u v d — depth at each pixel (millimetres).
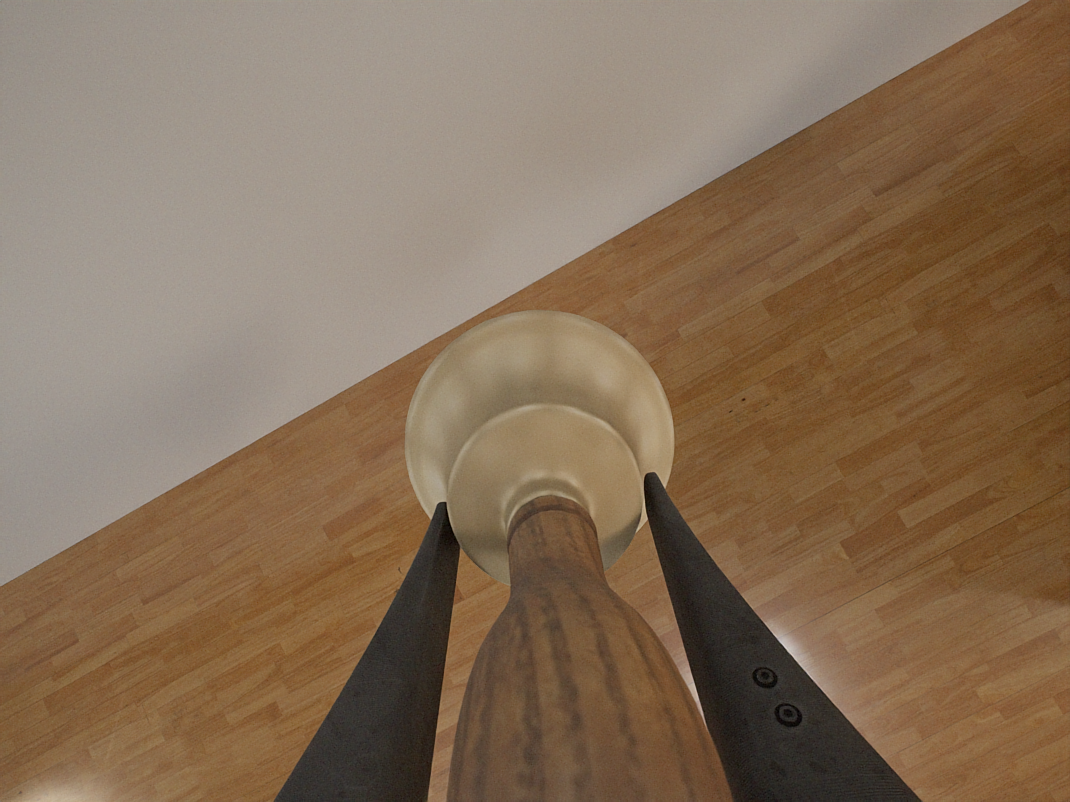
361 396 516
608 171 383
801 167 491
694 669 103
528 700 50
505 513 120
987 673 445
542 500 108
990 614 448
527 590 73
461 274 416
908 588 455
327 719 95
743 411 480
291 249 288
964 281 469
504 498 121
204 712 509
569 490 115
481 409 141
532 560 88
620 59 280
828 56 389
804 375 477
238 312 316
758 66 354
